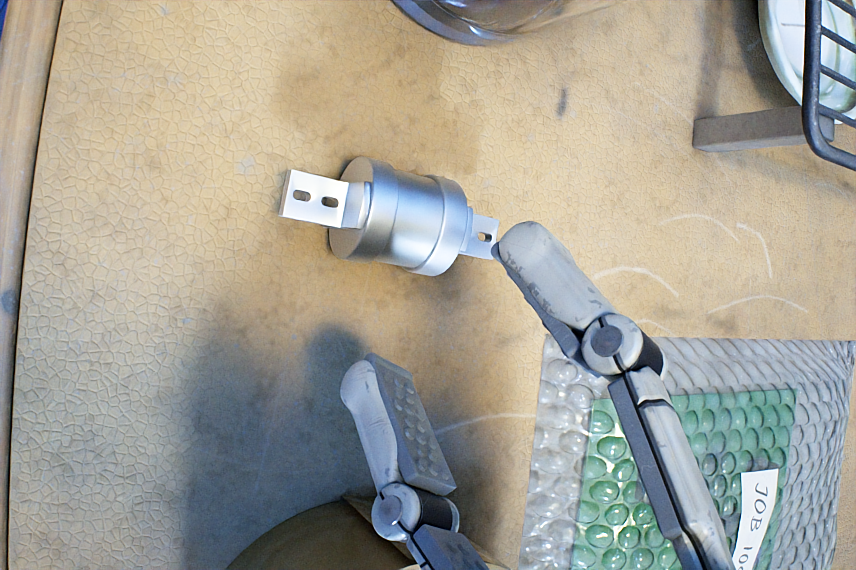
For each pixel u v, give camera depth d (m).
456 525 0.145
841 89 0.308
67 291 0.167
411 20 0.211
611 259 0.256
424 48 0.214
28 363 0.163
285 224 0.195
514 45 0.230
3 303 0.159
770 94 0.301
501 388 0.234
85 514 0.170
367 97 0.205
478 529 0.232
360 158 0.187
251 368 0.192
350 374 0.164
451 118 0.220
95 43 0.167
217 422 0.188
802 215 0.317
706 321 0.284
